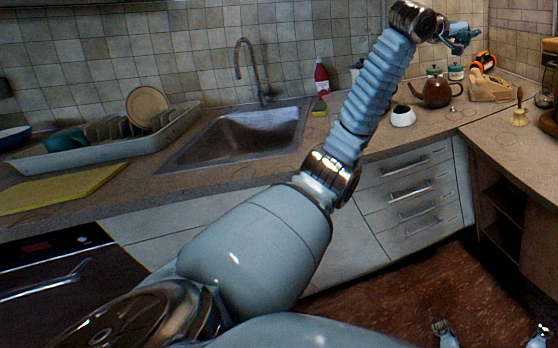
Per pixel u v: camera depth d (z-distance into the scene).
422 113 0.816
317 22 0.795
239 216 0.061
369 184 0.541
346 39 0.911
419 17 0.314
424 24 0.329
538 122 0.797
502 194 0.799
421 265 0.660
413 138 0.637
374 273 0.532
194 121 0.262
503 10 1.432
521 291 0.569
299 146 0.435
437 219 0.721
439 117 0.799
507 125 0.772
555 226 0.453
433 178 0.728
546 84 1.186
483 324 0.391
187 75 0.294
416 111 0.826
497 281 0.625
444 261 0.714
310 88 0.781
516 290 0.575
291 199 0.123
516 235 0.821
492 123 0.783
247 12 0.524
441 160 0.751
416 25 0.314
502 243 0.768
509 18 1.393
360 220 0.499
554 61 0.670
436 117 0.796
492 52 1.545
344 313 0.285
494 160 0.573
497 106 0.930
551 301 0.504
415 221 0.667
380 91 0.294
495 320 0.414
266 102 0.568
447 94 0.878
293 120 0.638
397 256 0.589
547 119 0.739
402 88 1.050
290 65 0.704
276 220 0.087
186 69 0.292
